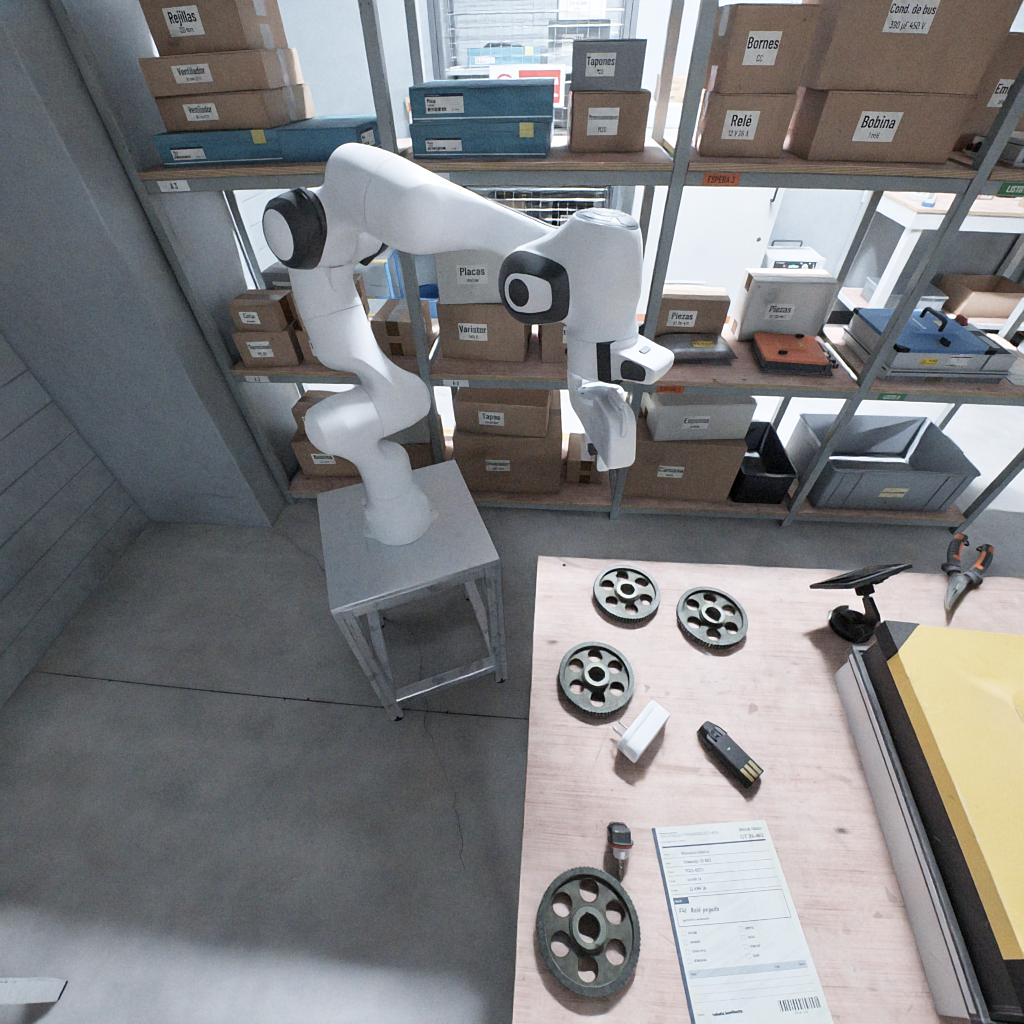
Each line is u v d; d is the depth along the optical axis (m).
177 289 1.465
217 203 1.616
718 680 0.721
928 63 1.022
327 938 1.102
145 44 1.273
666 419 1.751
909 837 0.527
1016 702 0.510
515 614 1.745
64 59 1.056
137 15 1.237
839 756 0.638
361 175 0.609
